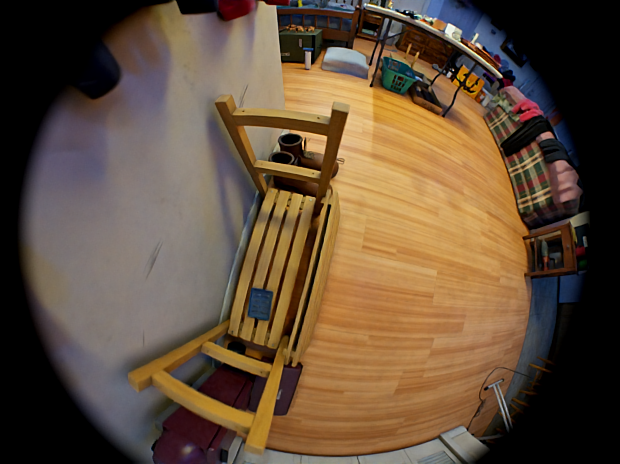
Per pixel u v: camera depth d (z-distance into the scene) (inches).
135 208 7.31
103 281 5.18
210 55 7.39
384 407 21.12
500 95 28.23
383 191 32.20
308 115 11.27
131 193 6.73
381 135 36.16
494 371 19.25
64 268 2.59
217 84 10.11
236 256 25.78
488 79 38.42
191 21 3.73
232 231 23.02
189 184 12.14
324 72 44.47
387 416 20.26
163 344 10.50
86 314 3.59
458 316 25.52
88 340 3.23
